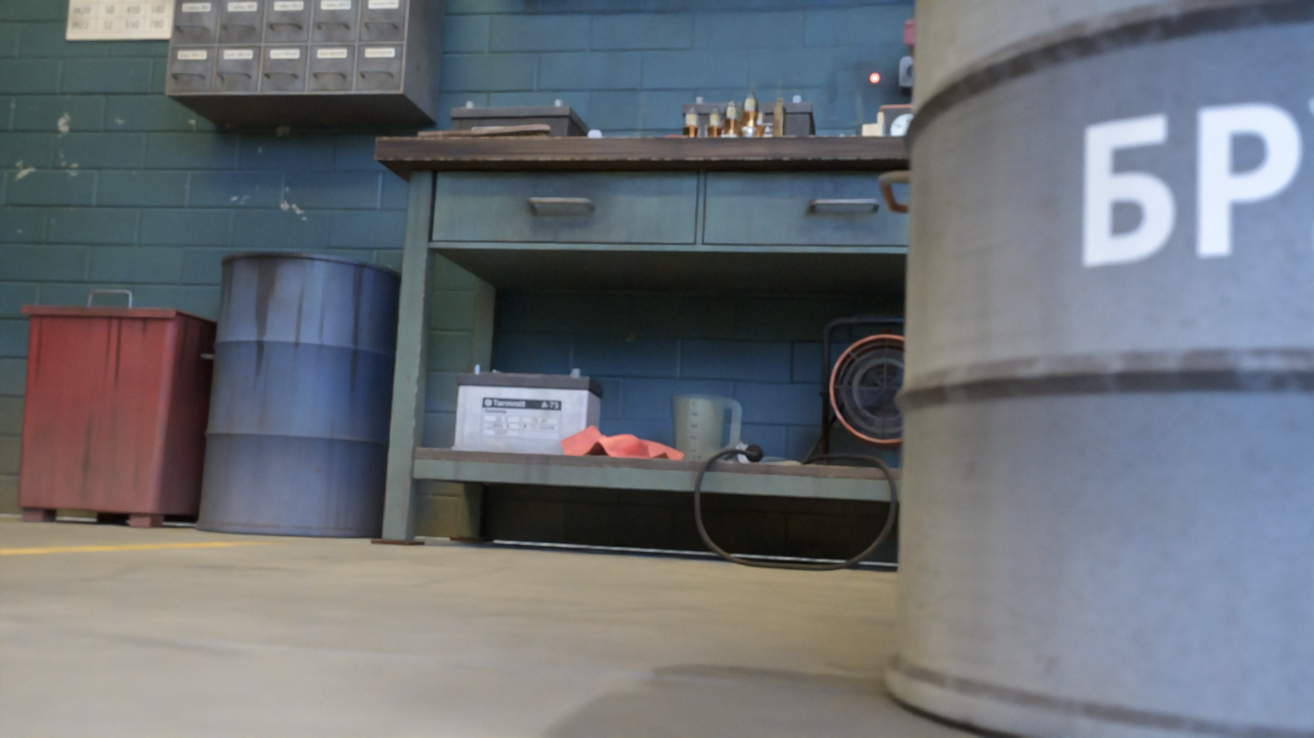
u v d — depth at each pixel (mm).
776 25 2965
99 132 3266
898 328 2825
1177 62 521
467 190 2488
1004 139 577
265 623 866
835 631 1027
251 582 1248
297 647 740
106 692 551
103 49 3291
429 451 2444
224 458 2641
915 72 694
